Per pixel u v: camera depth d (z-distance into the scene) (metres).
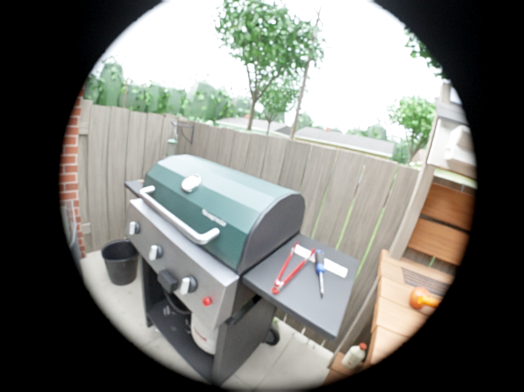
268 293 0.446
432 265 0.719
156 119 1.512
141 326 0.943
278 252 0.632
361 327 0.820
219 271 0.482
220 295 0.445
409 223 0.698
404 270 0.658
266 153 1.164
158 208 0.579
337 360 0.827
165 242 0.581
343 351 0.873
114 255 1.271
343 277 0.562
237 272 0.482
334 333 0.359
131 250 1.339
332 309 0.427
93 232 1.306
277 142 1.115
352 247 0.920
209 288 0.466
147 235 0.646
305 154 1.023
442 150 0.538
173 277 0.549
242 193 0.580
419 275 0.628
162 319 0.912
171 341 0.805
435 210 0.679
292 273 0.503
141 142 1.465
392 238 0.815
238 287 0.496
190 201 0.598
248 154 1.244
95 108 1.102
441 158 0.542
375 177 0.841
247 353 0.791
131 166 1.452
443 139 0.533
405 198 0.776
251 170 1.241
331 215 0.970
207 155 1.475
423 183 0.661
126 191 1.471
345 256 0.694
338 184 0.938
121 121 1.286
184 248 0.540
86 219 1.280
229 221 0.510
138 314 1.015
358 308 0.915
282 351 1.023
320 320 0.389
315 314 0.404
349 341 0.855
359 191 0.885
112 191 1.373
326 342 1.026
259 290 0.458
